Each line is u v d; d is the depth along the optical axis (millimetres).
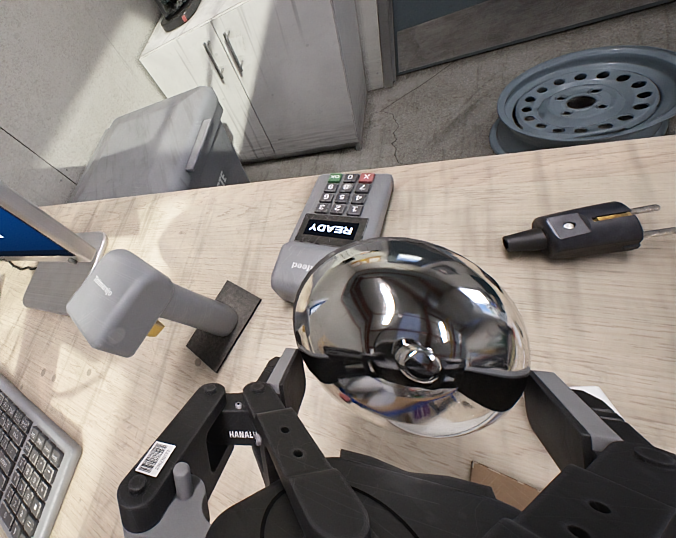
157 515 79
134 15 1386
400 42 1408
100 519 347
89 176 1032
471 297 100
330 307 120
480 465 209
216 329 340
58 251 389
